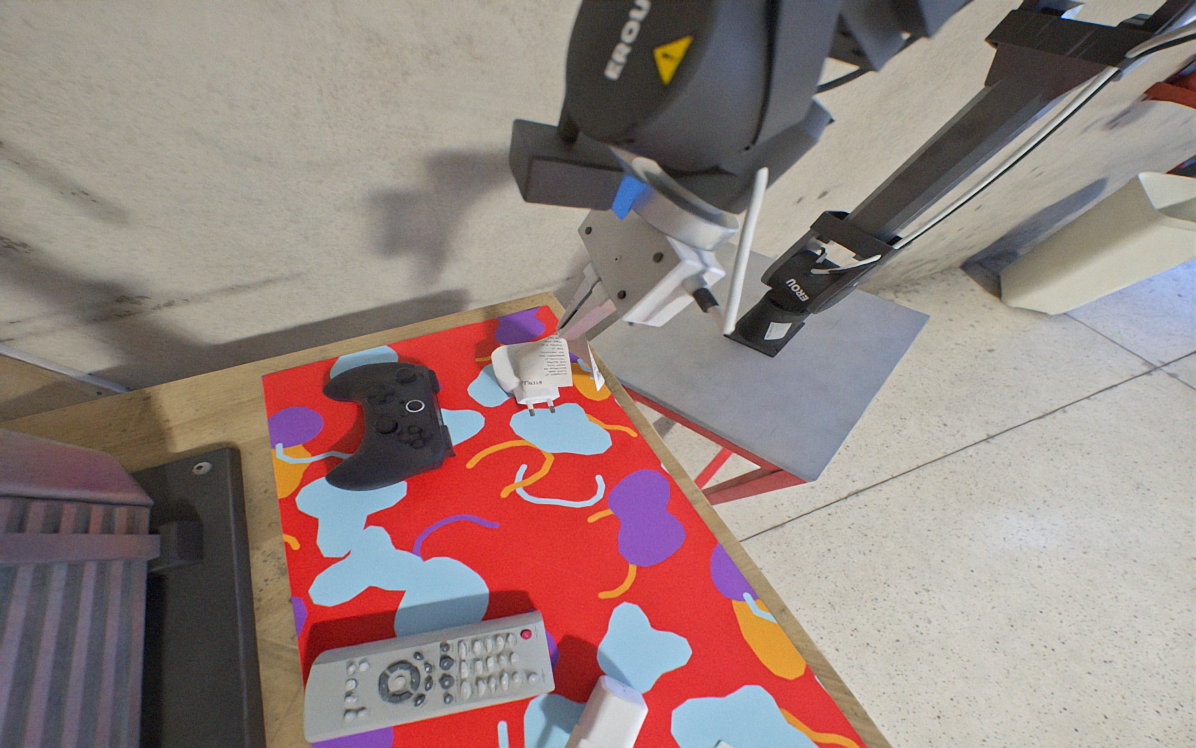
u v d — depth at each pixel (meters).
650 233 0.197
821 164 0.784
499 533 0.300
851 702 0.247
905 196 0.330
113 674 0.206
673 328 0.540
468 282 0.744
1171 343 1.500
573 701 0.244
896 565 1.048
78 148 0.382
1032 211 1.428
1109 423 1.300
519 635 0.245
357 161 0.480
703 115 0.117
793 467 0.427
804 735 0.236
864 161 0.823
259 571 0.286
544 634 0.248
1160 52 0.831
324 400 0.365
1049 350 1.474
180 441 0.344
